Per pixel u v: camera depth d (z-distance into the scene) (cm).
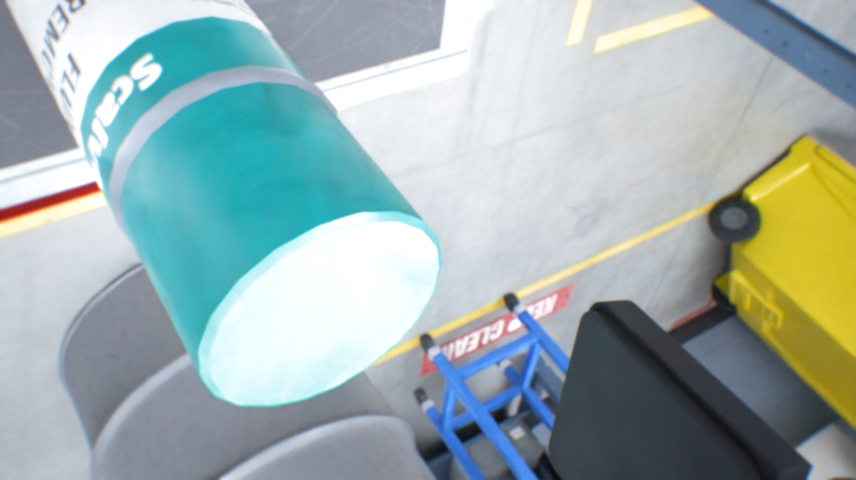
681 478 9.8
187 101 18.3
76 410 173.3
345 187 16.7
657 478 10.3
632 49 218.3
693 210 319.8
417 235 17.7
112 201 19.3
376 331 19.5
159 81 18.8
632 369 10.7
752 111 287.5
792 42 155.6
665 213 306.4
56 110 33.0
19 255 151.4
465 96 192.5
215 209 16.5
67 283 162.8
